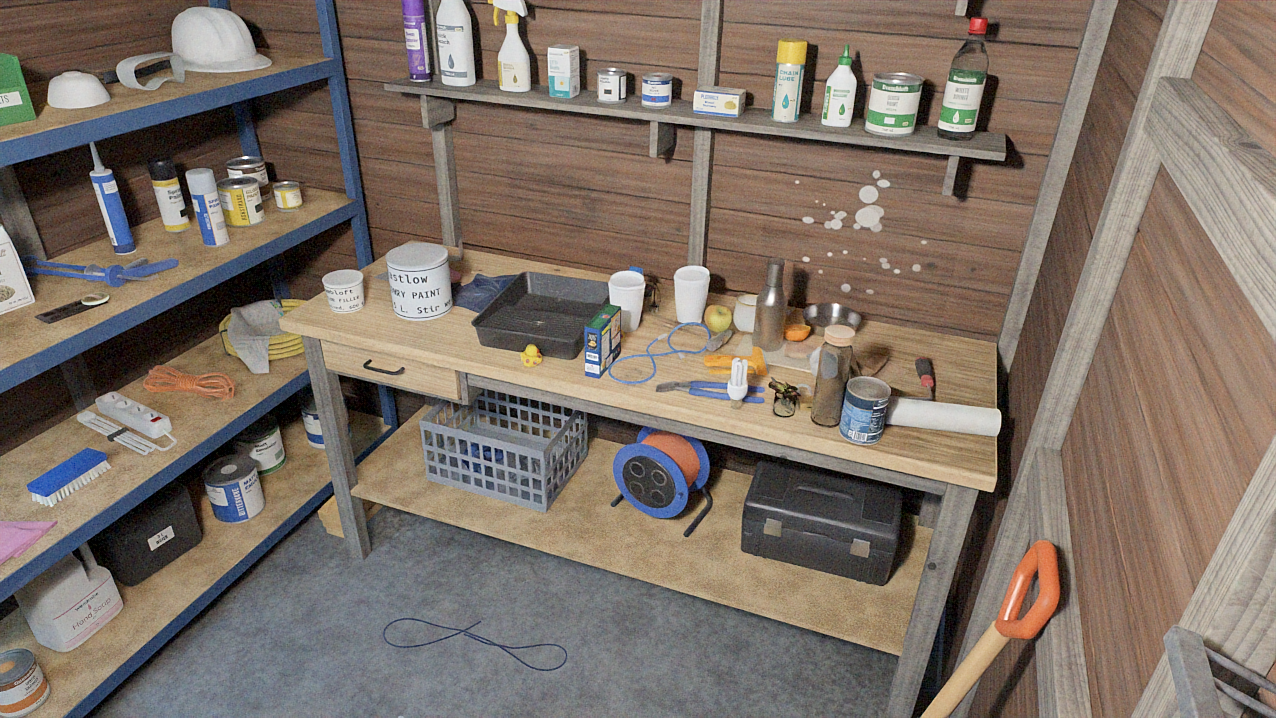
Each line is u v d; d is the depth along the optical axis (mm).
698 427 1865
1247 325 708
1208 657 533
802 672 2232
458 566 2550
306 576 2500
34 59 2028
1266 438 630
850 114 1857
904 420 1720
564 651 2272
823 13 1908
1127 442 980
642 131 2203
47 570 2011
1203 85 977
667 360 1969
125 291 1960
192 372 2466
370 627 2335
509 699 2139
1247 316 712
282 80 2179
